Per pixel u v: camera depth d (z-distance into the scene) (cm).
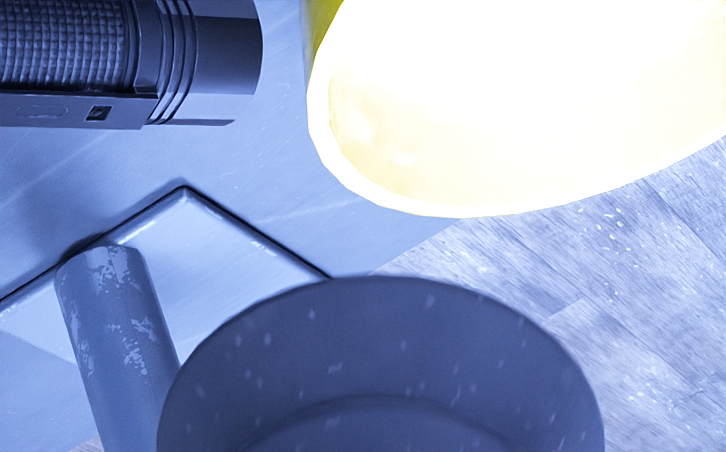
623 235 258.8
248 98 36.1
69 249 43.4
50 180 40.9
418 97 39.9
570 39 41.0
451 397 9.7
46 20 33.2
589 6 40.7
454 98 40.5
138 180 42.1
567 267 261.1
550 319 273.0
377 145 38.4
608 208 250.9
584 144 41.1
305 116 42.2
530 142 41.0
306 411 9.5
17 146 39.5
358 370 9.7
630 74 41.4
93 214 42.6
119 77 34.3
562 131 41.2
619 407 309.6
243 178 43.4
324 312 9.8
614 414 311.4
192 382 10.1
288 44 39.8
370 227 47.2
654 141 41.0
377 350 9.7
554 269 260.3
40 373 47.7
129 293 42.3
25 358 46.8
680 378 308.3
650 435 325.0
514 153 40.8
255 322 9.9
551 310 270.6
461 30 39.9
